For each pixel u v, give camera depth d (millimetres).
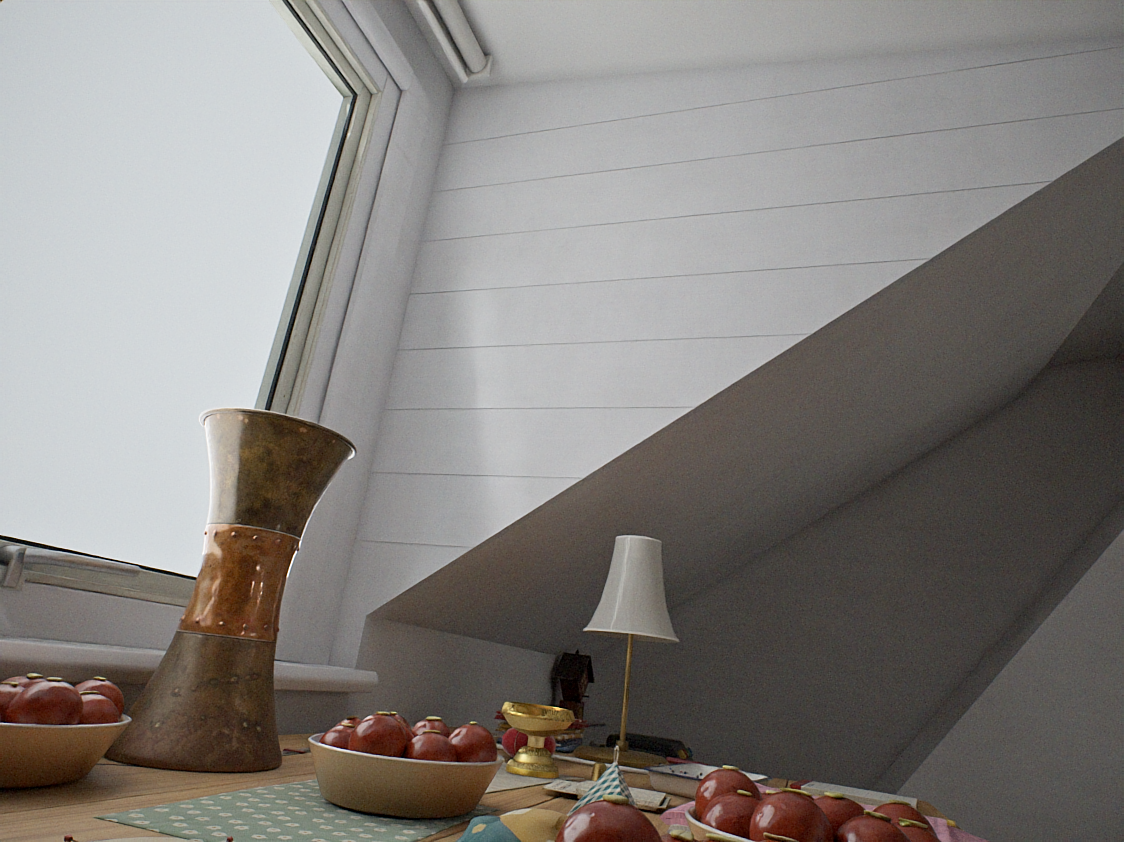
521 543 1173
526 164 1349
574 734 1124
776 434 1336
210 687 600
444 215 1367
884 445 1789
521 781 721
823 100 1193
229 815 438
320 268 1113
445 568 1108
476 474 1139
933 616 1948
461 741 521
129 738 573
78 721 457
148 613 805
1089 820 1396
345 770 486
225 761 577
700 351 1095
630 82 1343
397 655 1193
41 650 599
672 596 2033
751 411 1184
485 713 1517
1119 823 1381
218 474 669
